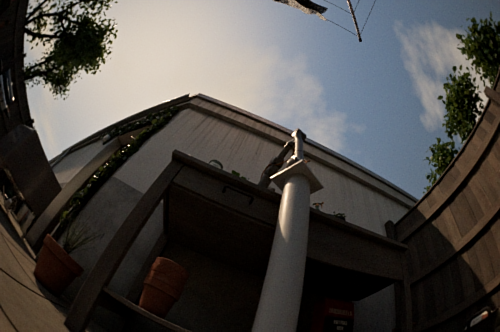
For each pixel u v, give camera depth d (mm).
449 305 670
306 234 640
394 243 904
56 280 486
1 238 289
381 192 2435
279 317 408
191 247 1091
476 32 1258
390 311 1155
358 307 1163
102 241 989
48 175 1197
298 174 846
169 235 1078
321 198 1954
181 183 812
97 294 393
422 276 1126
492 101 685
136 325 729
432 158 4579
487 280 412
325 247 808
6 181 1934
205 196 810
